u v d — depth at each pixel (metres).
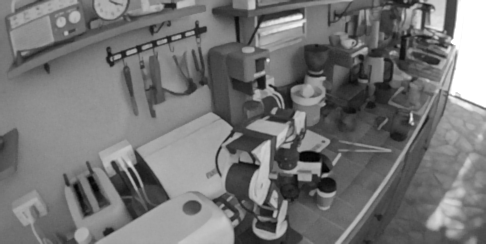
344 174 0.970
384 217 1.332
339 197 0.874
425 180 2.052
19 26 0.413
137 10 0.730
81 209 0.600
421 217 1.715
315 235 0.748
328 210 0.829
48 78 0.608
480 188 1.813
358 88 1.475
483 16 2.546
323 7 1.456
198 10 0.708
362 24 1.790
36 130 0.617
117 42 0.743
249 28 1.064
